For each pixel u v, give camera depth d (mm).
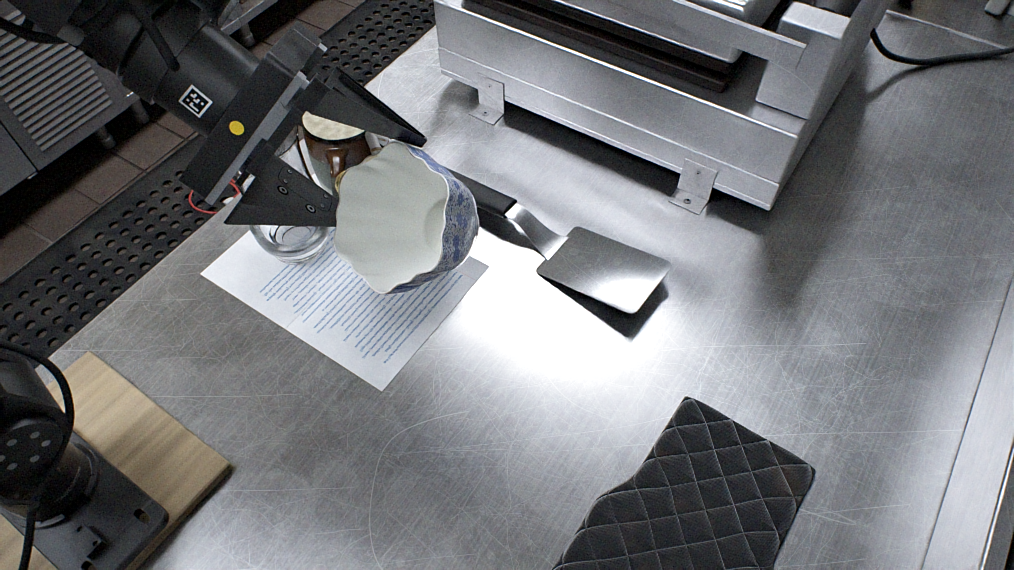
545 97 796
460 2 782
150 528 553
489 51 795
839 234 738
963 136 818
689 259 723
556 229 749
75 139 1935
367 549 563
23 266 1868
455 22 793
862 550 555
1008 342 615
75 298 1806
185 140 2157
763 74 654
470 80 847
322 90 391
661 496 572
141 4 362
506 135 833
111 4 360
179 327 687
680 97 693
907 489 582
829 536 562
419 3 2520
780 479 578
